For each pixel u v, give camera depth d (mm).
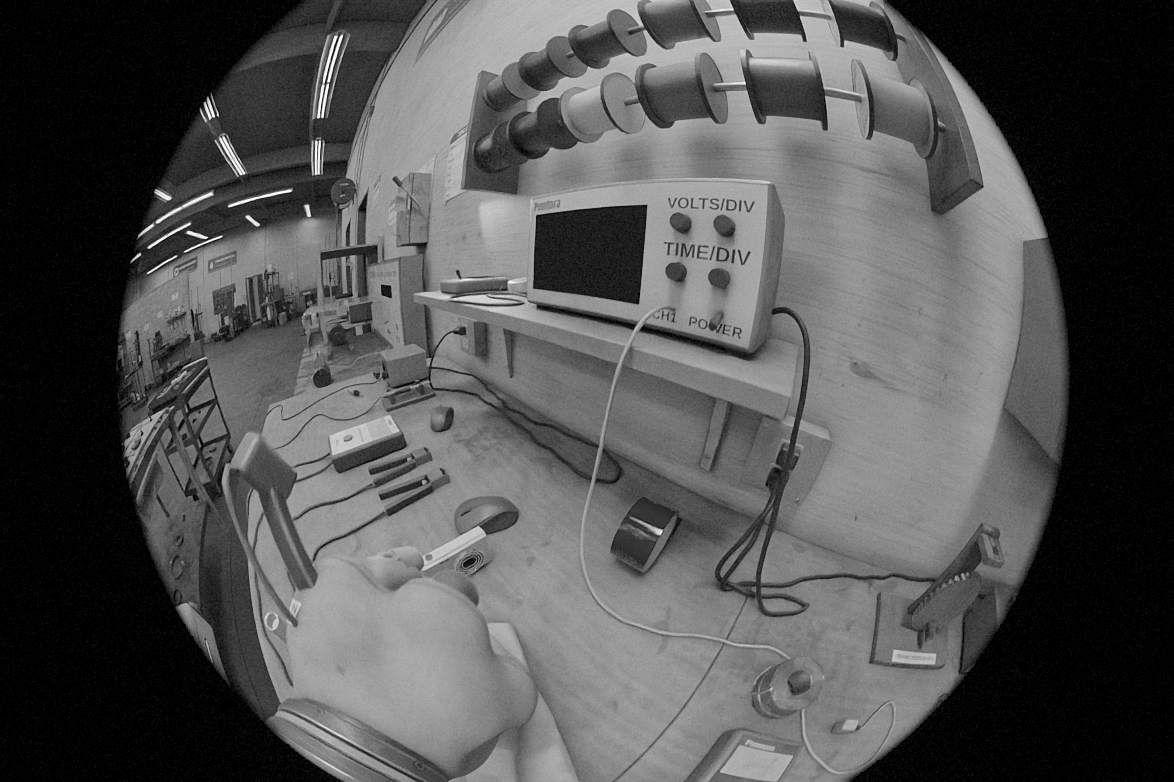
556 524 400
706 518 417
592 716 147
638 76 212
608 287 299
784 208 285
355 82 1895
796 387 339
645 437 534
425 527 353
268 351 3554
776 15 87
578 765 89
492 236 689
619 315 300
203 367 775
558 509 429
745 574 310
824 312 291
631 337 236
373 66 1722
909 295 202
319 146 2688
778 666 152
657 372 231
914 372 216
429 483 421
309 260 7917
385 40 1100
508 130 362
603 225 282
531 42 415
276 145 2168
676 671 194
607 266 293
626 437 564
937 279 164
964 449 155
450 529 361
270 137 1741
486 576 301
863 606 199
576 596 291
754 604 263
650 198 240
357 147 2930
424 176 856
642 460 552
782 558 324
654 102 236
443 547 275
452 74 668
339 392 695
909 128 76
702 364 211
